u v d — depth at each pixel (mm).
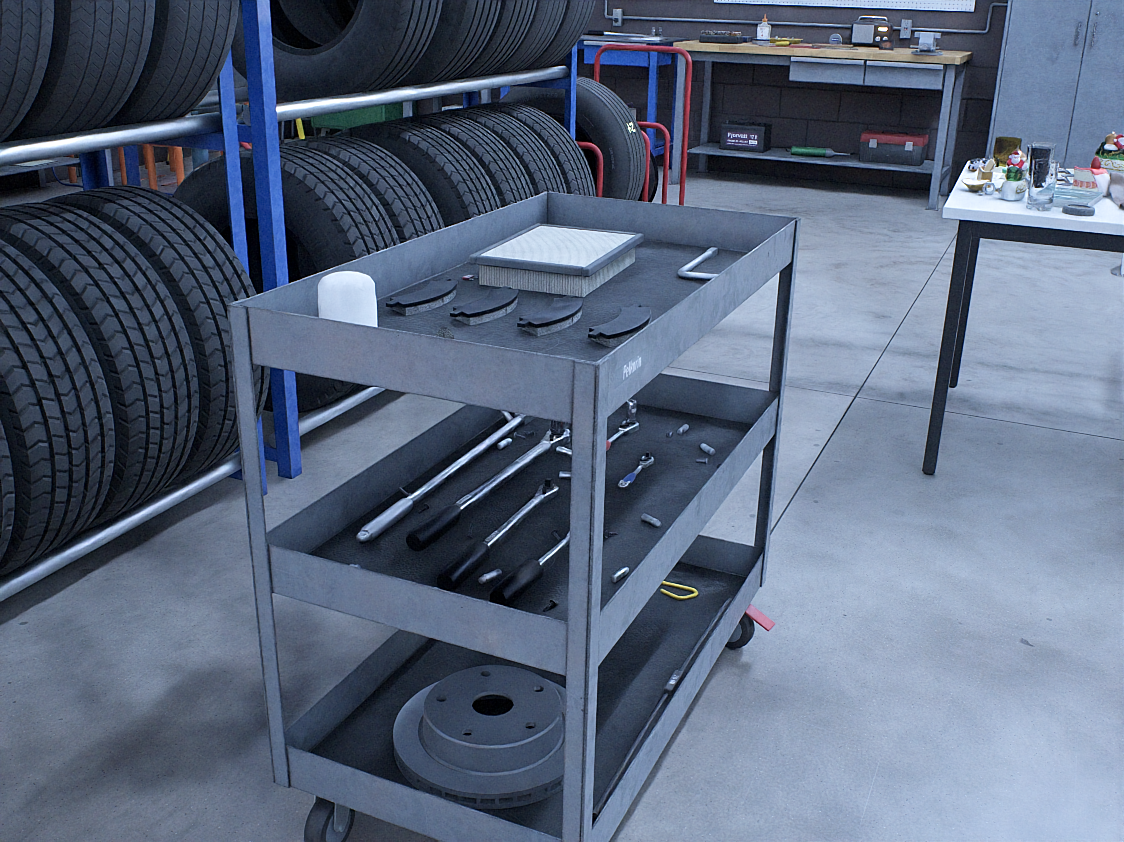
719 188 7286
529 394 1235
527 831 1460
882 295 4834
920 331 4337
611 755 1711
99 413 2131
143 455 2276
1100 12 6220
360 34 2898
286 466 2933
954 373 3706
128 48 2077
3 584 2179
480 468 1903
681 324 1436
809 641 2264
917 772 1888
